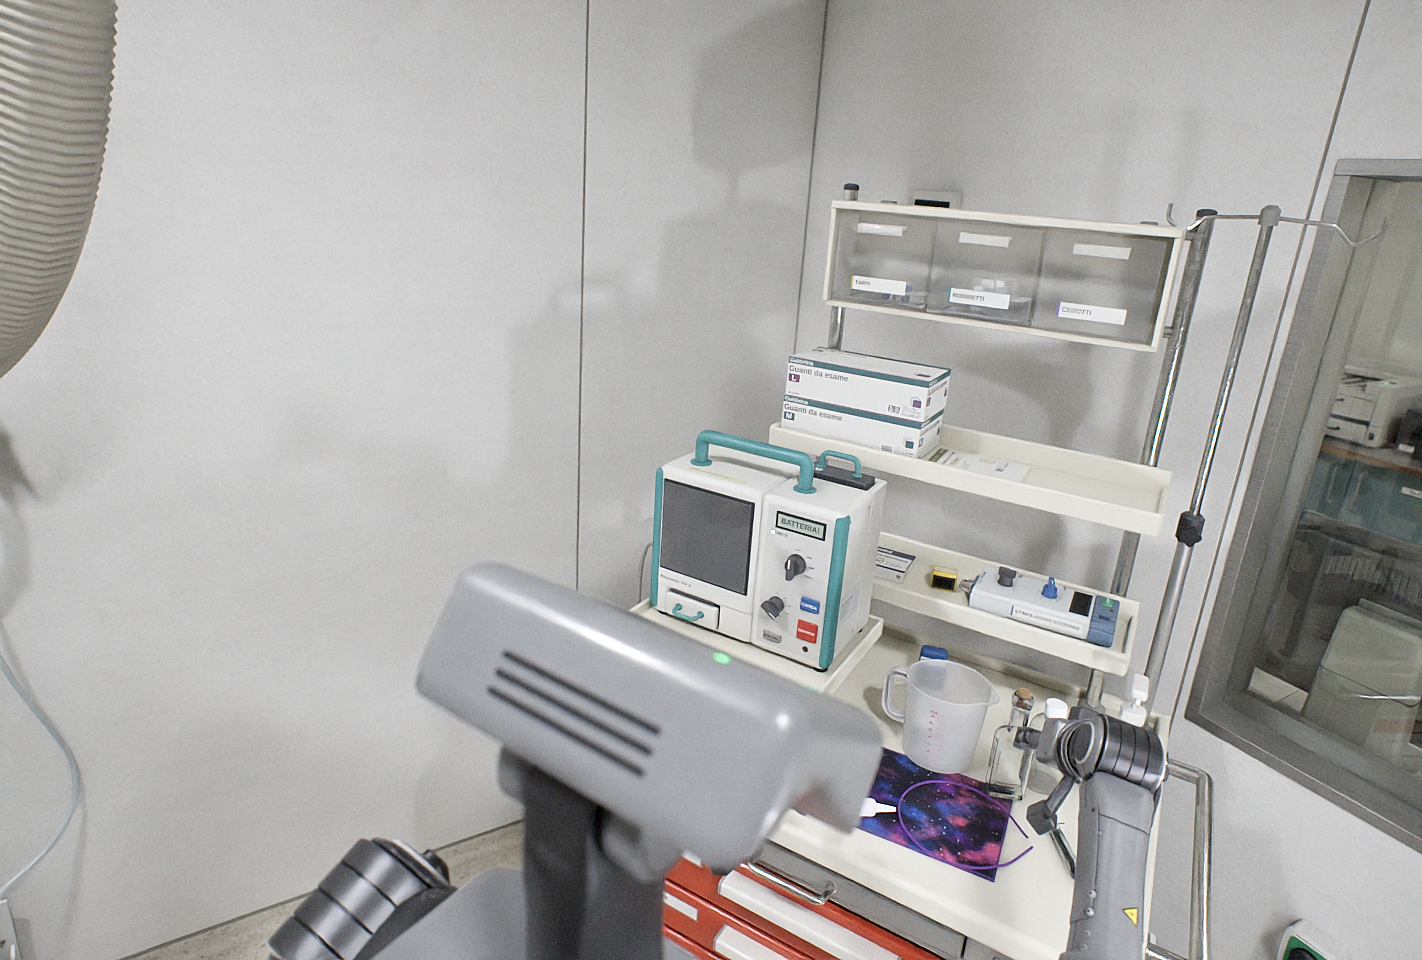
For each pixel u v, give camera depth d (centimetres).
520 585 37.3
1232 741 141.0
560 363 200.7
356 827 207.7
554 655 34.7
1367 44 116.2
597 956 35.9
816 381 137.2
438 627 38.1
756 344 229.3
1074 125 155.3
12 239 88.8
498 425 197.0
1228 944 145.6
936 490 195.0
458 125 173.4
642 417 217.0
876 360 140.3
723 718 30.6
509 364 194.1
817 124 218.4
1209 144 135.1
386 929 52.4
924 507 198.9
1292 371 127.6
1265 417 131.9
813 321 228.2
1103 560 159.1
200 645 176.1
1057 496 119.6
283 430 172.6
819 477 128.5
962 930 99.9
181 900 189.8
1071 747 86.6
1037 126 162.1
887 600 137.4
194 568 171.2
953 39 177.4
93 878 178.5
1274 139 127.0
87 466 156.5
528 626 35.8
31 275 92.3
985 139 173.0
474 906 49.9
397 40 163.1
